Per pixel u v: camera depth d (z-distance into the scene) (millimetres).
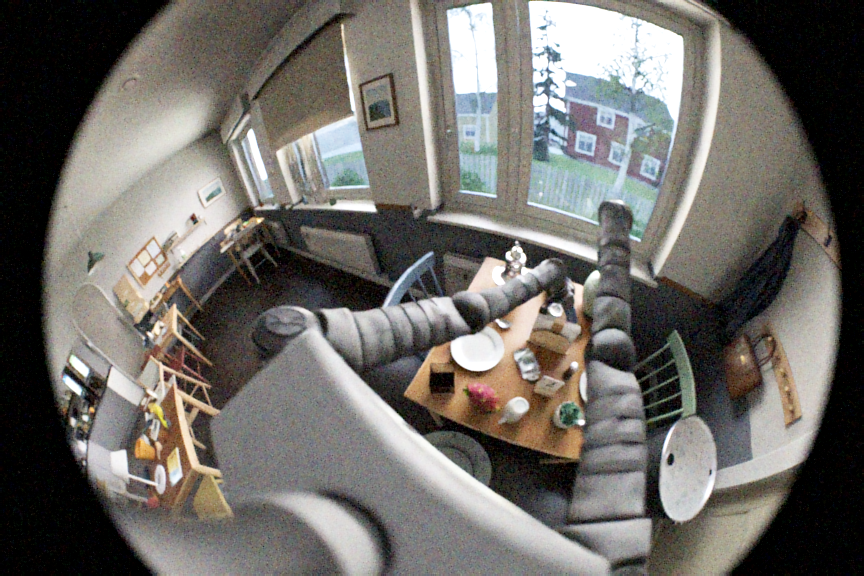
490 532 62
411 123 893
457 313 435
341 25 420
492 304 489
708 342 560
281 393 124
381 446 103
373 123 952
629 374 224
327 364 144
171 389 522
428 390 671
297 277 2397
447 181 1233
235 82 683
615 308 289
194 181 1510
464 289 1478
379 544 53
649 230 755
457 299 458
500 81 655
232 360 1529
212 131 1354
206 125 1043
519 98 686
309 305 2026
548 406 583
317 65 657
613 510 81
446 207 1372
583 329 766
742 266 304
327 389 129
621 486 98
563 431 513
